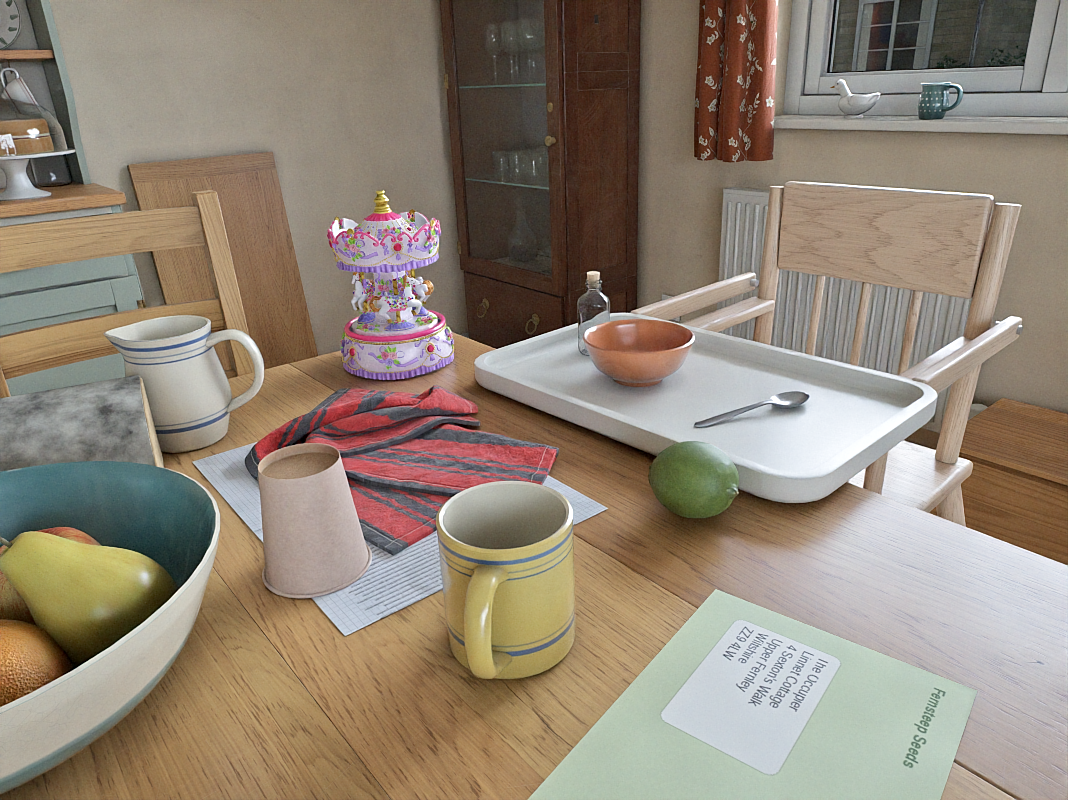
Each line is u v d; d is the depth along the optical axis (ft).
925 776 1.252
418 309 3.053
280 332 8.694
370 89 9.000
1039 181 5.819
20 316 6.093
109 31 7.213
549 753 1.327
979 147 6.071
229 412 2.566
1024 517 5.336
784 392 2.589
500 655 1.441
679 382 2.782
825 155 7.076
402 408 2.480
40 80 6.898
